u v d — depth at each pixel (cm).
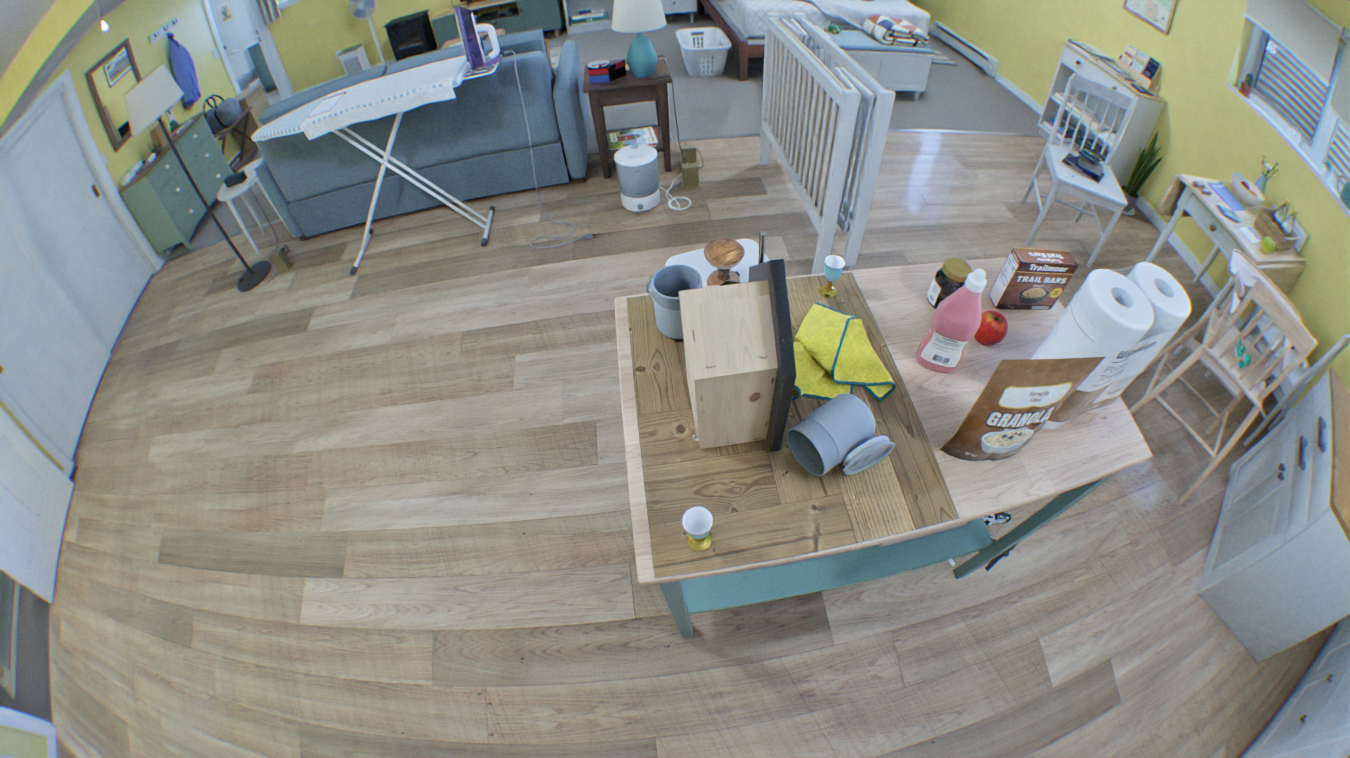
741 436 77.0
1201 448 160.1
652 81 235.1
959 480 73.3
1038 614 132.2
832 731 118.5
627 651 135.4
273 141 208.4
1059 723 108.7
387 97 175.8
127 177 213.8
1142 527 144.1
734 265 123.2
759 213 256.3
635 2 202.6
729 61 393.6
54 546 118.8
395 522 159.9
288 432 182.6
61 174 143.3
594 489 168.0
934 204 261.4
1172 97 211.3
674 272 88.8
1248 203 153.3
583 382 195.1
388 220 271.6
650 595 145.9
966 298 72.6
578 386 194.0
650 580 66.6
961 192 269.5
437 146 238.5
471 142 241.3
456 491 167.7
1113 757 95.5
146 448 174.8
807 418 73.3
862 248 238.3
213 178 302.8
